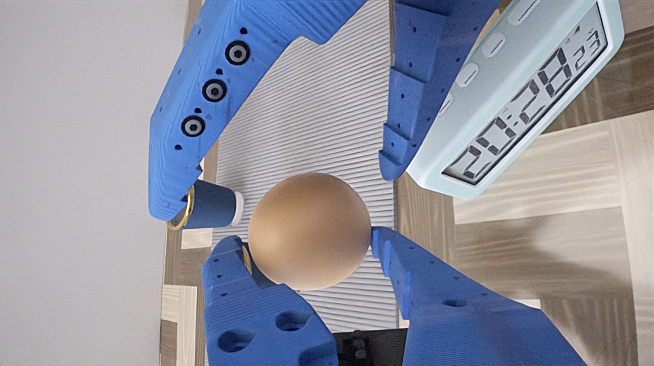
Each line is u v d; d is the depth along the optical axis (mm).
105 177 414
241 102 86
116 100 436
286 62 334
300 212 110
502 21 141
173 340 405
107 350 383
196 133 85
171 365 401
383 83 255
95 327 379
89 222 393
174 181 90
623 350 146
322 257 110
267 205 115
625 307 148
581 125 172
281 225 108
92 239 393
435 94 116
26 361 324
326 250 111
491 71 142
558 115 180
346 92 277
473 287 93
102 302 389
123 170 430
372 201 246
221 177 379
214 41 76
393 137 128
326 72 296
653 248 145
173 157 86
